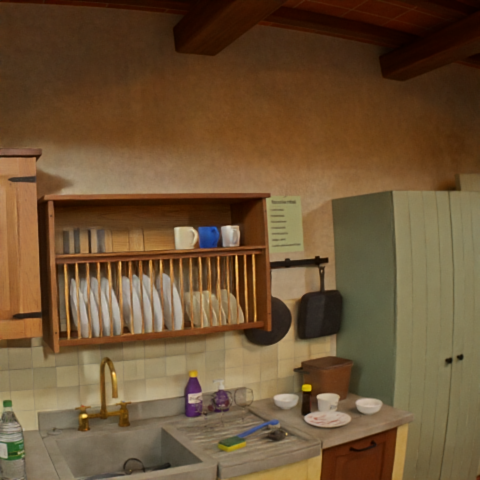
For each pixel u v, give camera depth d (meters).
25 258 1.854
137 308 1.973
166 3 2.177
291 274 2.469
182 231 2.112
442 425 2.124
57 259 1.933
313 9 2.315
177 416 2.237
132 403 2.219
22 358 2.149
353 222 2.385
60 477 1.633
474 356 2.198
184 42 2.312
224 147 2.434
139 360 2.259
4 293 1.830
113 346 2.238
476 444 2.187
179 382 2.292
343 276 2.462
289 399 2.252
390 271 2.130
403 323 2.086
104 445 2.053
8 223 1.853
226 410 2.245
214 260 2.289
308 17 2.333
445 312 2.156
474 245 2.235
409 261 2.114
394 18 2.332
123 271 2.281
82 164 2.275
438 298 2.149
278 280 2.450
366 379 2.252
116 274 2.181
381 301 2.183
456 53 2.218
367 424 1.845
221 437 1.957
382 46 2.738
